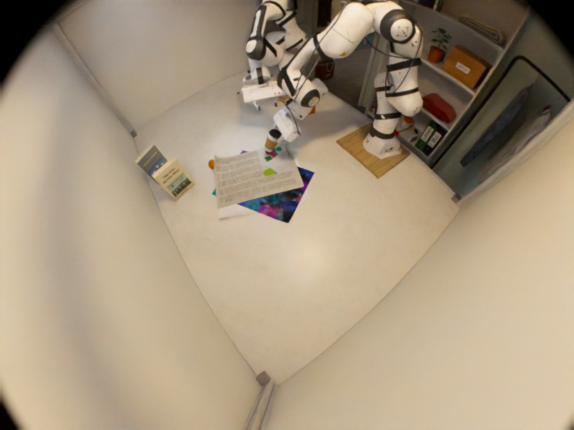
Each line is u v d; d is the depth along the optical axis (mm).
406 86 547
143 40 672
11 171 132
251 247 807
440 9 615
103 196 435
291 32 766
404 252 786
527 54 451
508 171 524
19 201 146
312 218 843
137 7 480
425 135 1367
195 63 1020
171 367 320
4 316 77
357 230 822
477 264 333
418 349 279
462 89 1005
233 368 543
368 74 1591
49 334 130
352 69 2733
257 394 537
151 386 241
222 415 333
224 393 405
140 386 221
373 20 357
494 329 172
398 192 882
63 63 350
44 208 203
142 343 293
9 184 127
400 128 1603
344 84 2537
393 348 348
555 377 62
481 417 98
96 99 656
